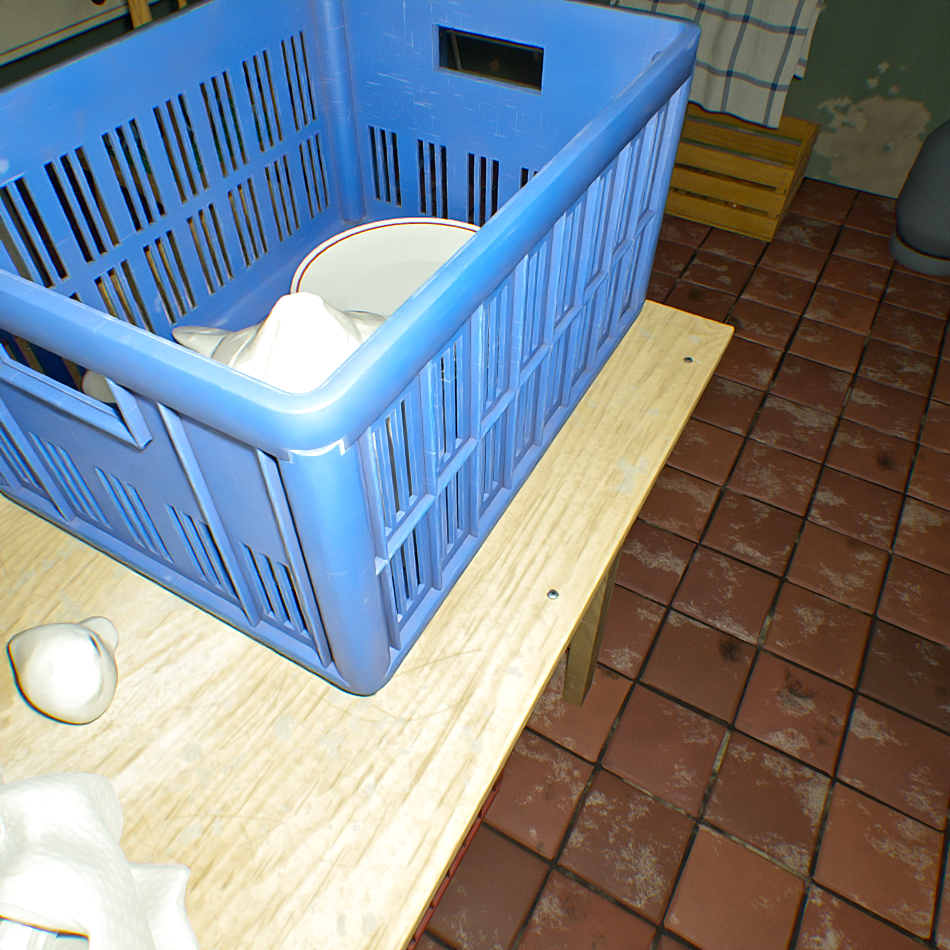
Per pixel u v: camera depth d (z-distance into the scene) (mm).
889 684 1216
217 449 300
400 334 269
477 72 2592
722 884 1027
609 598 945
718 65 1674
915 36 1929
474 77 563
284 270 651
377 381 266
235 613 418
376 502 308
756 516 1439
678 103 478
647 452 529
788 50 1595
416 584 404
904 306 1869
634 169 469
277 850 361
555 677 1224
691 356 596
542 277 397
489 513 464
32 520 490
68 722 386
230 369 256
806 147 1969
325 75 602
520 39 522
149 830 367
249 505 320
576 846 1058
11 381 345
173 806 374
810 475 1506
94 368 290
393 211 684
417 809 373
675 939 989
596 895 1019
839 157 2203
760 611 1303
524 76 2517
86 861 288
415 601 413
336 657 375
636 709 1189
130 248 506
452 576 434
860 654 1251
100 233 483
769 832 1070
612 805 1094
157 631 437
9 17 1298
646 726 1171
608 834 1068
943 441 1567
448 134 601
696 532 1414
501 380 402
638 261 567
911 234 1917
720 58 1662
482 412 393
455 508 413
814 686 1213
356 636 349
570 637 443
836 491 1479
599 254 472
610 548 476
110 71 446
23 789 304
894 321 1828
